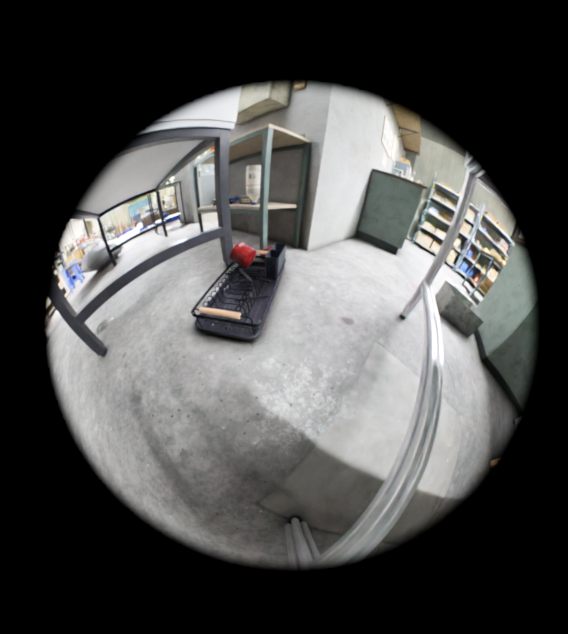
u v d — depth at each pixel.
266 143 0.305
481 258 1.407
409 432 0.133
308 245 0.895
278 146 0.472
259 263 0.720
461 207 0.165
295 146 0.449
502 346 0.279
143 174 0.283
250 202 0.681
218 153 0.274
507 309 0.265
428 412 0.128
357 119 0.272
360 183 0.862
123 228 3.596
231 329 0.456
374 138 0.492
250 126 0.394
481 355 0.456
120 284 0.288
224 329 0.453
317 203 0.692
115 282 0.266
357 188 0.882
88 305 0.184
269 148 0.332
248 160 0.646
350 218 1.124
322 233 0.933
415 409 0.157
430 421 0.125
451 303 0.578
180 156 0.307
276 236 1.006
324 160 0.477
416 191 0.705
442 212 1.554
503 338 0.275
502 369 0.284
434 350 0.200
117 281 0.272
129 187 0.328
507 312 0.263
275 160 0.577
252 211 0.607
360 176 0.790
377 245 1.351
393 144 0.685
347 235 1.292
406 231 1.041
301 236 0.883
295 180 0.630
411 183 0.680
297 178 0.614
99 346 0.259
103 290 0.230
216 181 0.381
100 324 0.368
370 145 0.548
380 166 0.889
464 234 1.336
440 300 0.697
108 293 0.253
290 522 0.123
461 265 1.790
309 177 0.576
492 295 0.435
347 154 0.522
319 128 0.308
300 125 0.323
